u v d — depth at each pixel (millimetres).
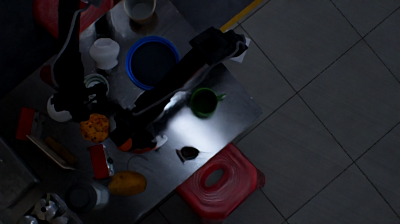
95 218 2154
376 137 2964
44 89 2194
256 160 2938
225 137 2193
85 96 1944
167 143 2186
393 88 2990
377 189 2938
